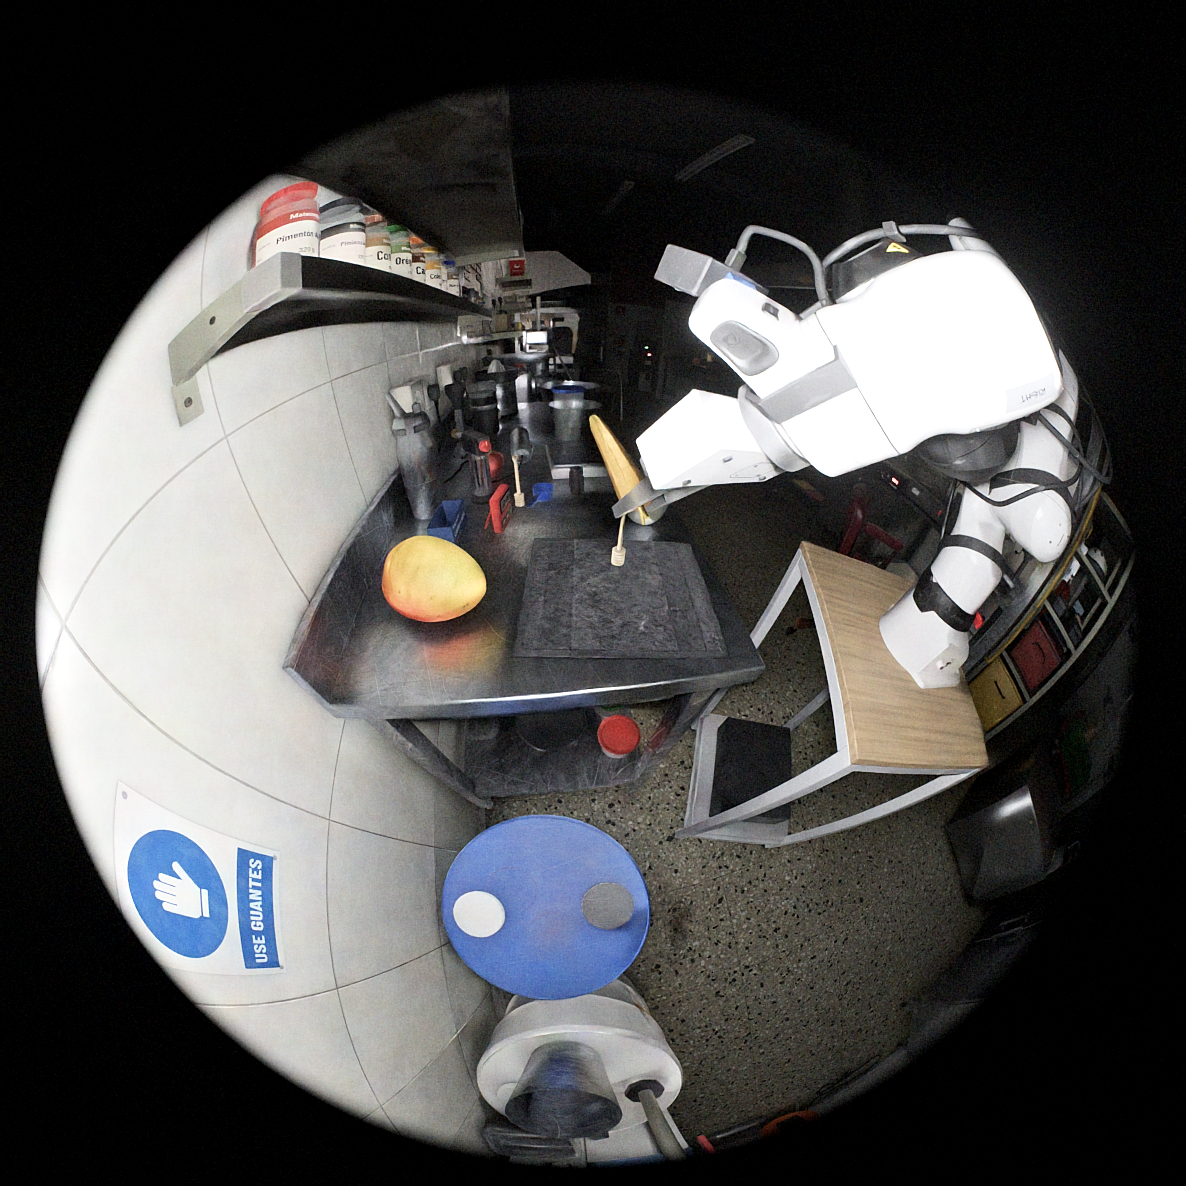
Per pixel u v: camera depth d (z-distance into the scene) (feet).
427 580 1.192
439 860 1.980
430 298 1.081
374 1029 0.420
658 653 1.362
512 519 2.027
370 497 1.680
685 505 7.957
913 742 0.965
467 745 3.039
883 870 2.455
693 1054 1.210
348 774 1.231
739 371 0.387
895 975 1.160
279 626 0.919
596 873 1.565
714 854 3.013
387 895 1.173
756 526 7.557
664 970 2.110
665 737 2.024
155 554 0.327
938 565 1.007
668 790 3.556
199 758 0.433
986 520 0.722
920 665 1.149
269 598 0.865
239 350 0.413
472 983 1.565
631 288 15.639
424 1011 0.825
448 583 1.229
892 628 1.311
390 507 1.832
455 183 0.611
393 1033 0.488
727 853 3.008
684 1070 1.025
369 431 1.563
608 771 2.946
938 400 0.204
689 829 2.740
